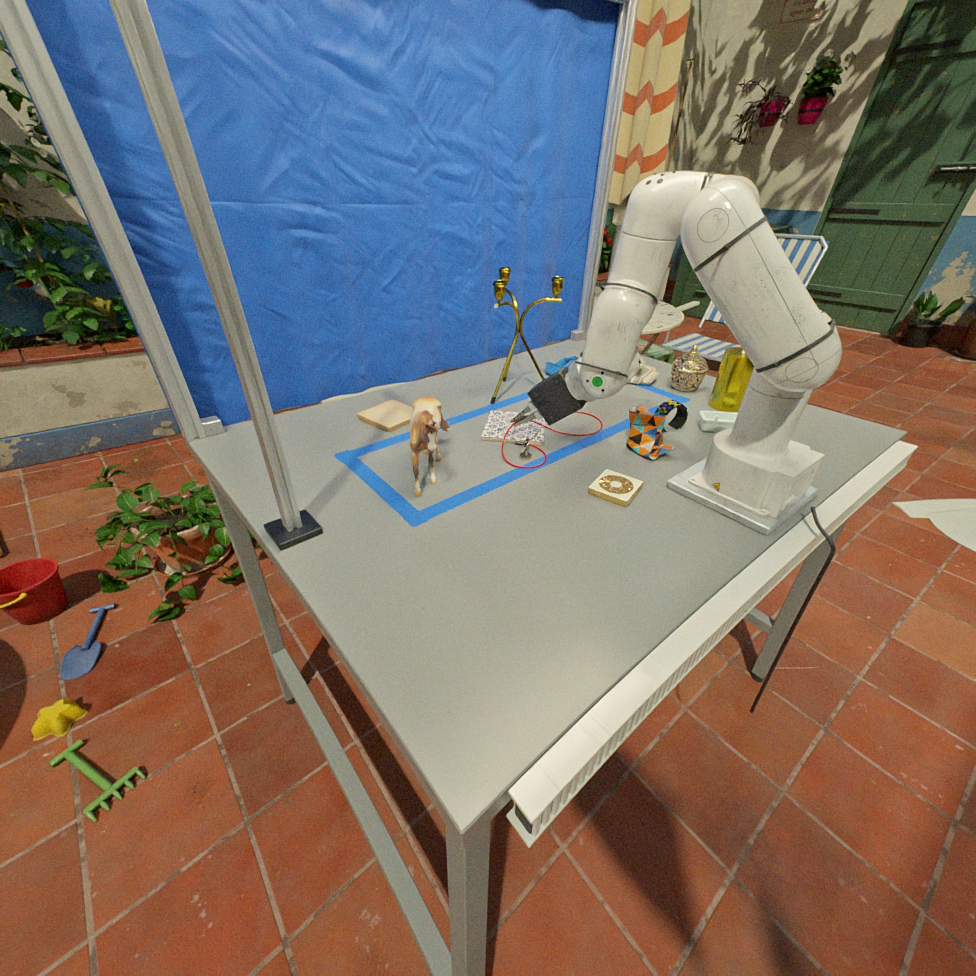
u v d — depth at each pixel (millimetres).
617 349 729
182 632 1579
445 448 943
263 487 812
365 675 528
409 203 1042
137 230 796
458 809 429
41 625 1604
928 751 1370
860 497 857
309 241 956
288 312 974
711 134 4939
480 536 724
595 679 533
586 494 826
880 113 4097
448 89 1012
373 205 1002
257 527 727
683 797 1228
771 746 1343
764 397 727
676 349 3060
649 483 862
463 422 1040
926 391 3398
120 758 1278
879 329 4475
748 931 1048
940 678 1554
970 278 3993
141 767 1260
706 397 1188
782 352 602
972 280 3989
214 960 993
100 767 1263
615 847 1138
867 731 1399
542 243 1314
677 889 1089
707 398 1183
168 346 846
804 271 3084
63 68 699
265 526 711
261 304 948
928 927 1083
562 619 598
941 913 1103
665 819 1188
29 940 1027
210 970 984
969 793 1296
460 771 452
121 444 2483
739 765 1298
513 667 540
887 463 950
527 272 1335
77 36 694
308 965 985
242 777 1236
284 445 929
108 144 744
